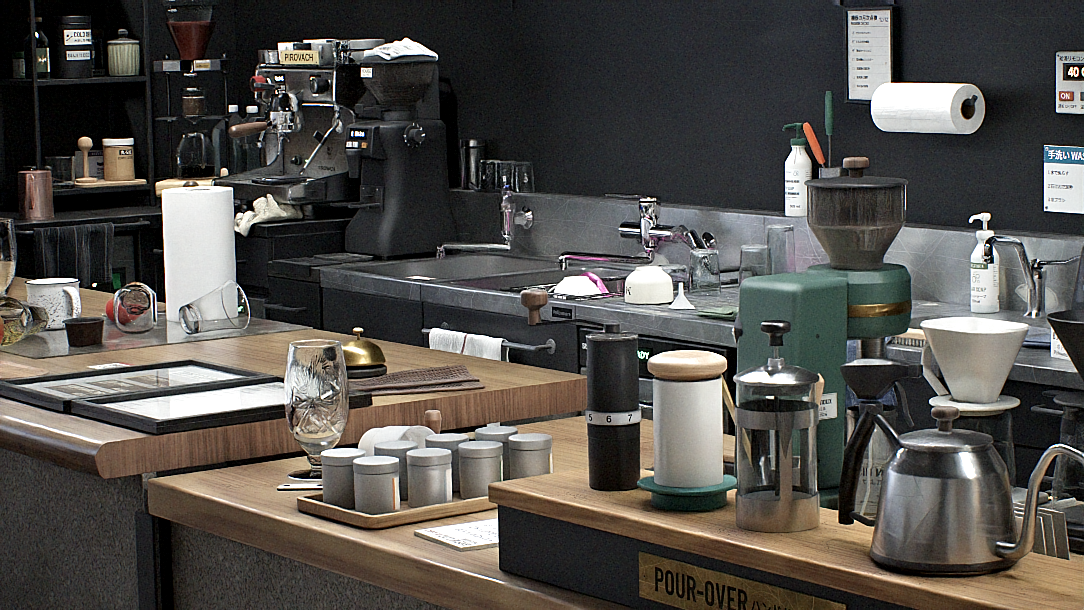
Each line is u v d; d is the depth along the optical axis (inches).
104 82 266.59
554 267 238.50
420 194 244.45
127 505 122.95
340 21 273.34
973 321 109.40
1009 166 196.93
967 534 81.62
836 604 83.97
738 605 88.04
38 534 131.55
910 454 82.65
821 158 210.02
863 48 208.08
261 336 157.84
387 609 106.80
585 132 240.15
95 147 282.20
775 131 218.48
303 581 112.26
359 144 243.39
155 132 286.62
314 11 277.44
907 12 204.35
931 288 201.16
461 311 218.37
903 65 205.26
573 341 205.76
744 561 87.35
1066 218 192.69
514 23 247.76
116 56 268.61
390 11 265.28
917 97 197.18
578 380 137.21
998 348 105.43
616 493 96.92
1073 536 100.77
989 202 198.98
